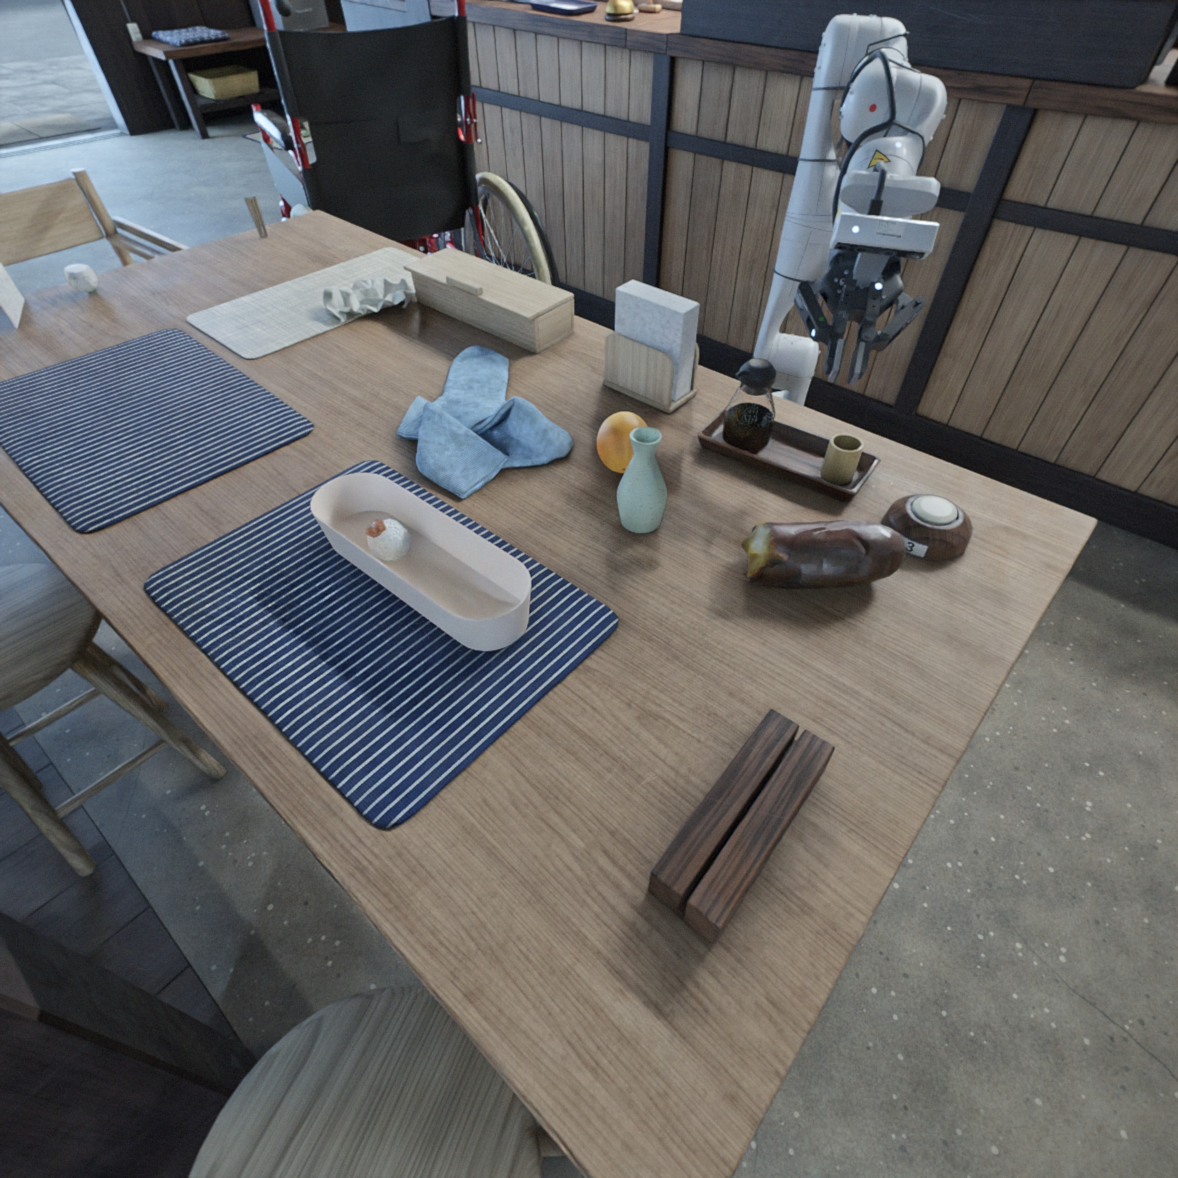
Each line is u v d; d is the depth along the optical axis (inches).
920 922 45.00
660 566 27.53
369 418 34.98
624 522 28.72
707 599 26.28
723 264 84.35
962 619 25.53
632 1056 16.32
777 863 19.37
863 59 34.40
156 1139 28.77
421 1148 23.87
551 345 40.14
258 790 21.08
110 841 49.05
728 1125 15.47
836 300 28.34
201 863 47.88
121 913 45.77
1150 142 54.99
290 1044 25.93
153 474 31.60
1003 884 46.66
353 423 34.67
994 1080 39.43
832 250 28.86
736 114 73.90
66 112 181.85
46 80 204.59
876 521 29.33
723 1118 15.55
